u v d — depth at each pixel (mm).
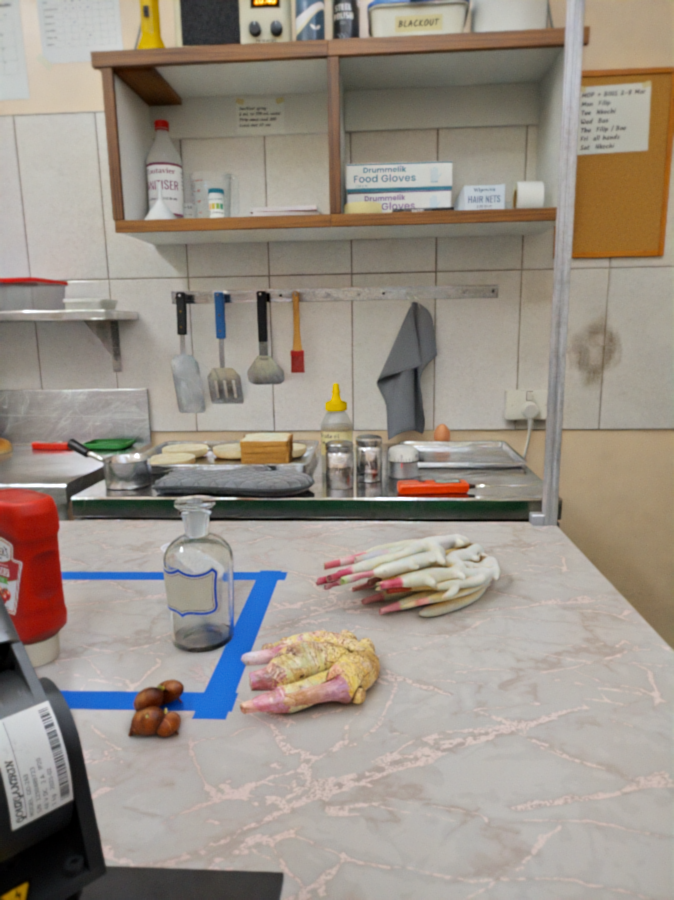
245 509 1179
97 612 737
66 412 1779
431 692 564
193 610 625
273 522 1074
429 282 1654
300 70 1444
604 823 412
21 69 1631
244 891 324
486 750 485
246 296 1696
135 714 509
